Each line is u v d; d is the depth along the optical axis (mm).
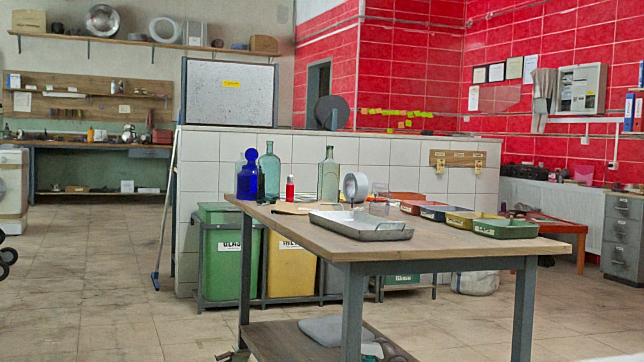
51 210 7898
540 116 6230
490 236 1711
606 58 5712
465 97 7900
